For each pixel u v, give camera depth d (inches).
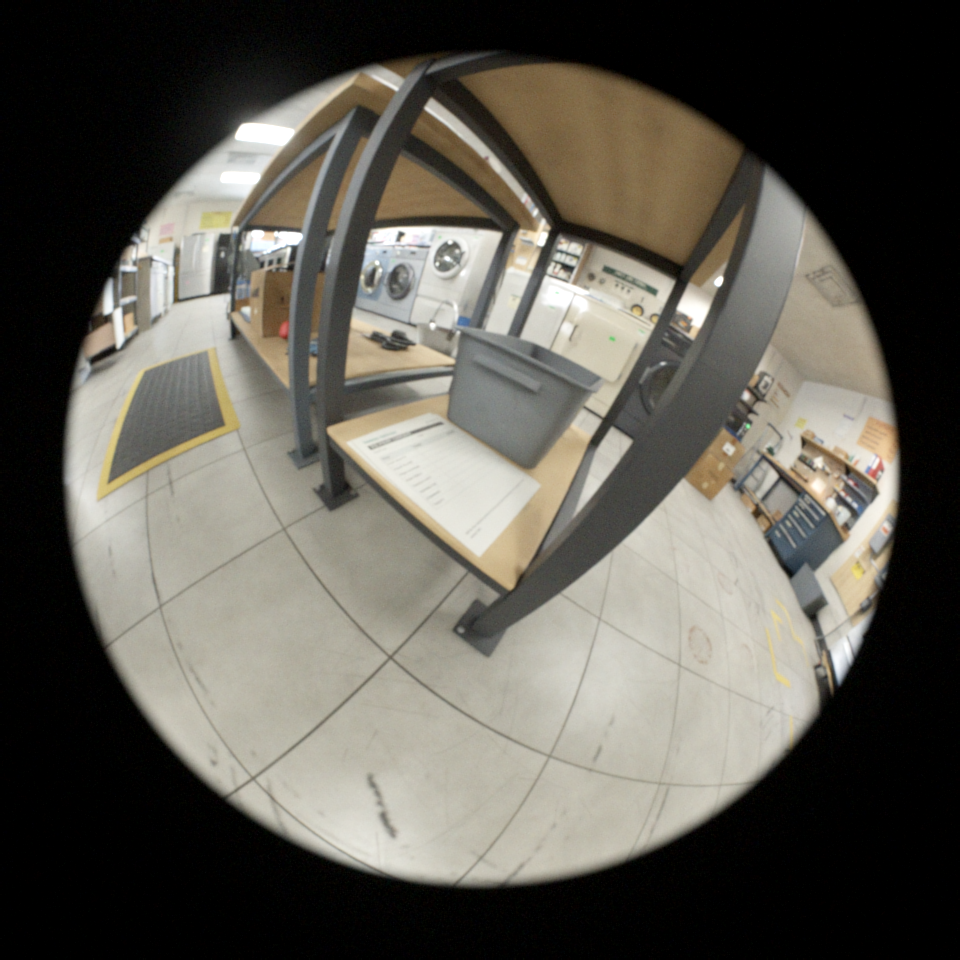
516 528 13.43
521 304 27.68
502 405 16.90
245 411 22.40
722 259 9.49
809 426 61.74
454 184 13.22
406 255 85.36
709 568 30.06
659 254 16.19
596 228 18.13
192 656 4.83
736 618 21.45
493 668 12.99
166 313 47.25
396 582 15.88
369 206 6.97
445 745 8.09
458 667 12.48
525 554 12.15
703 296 99.89
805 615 26.74
